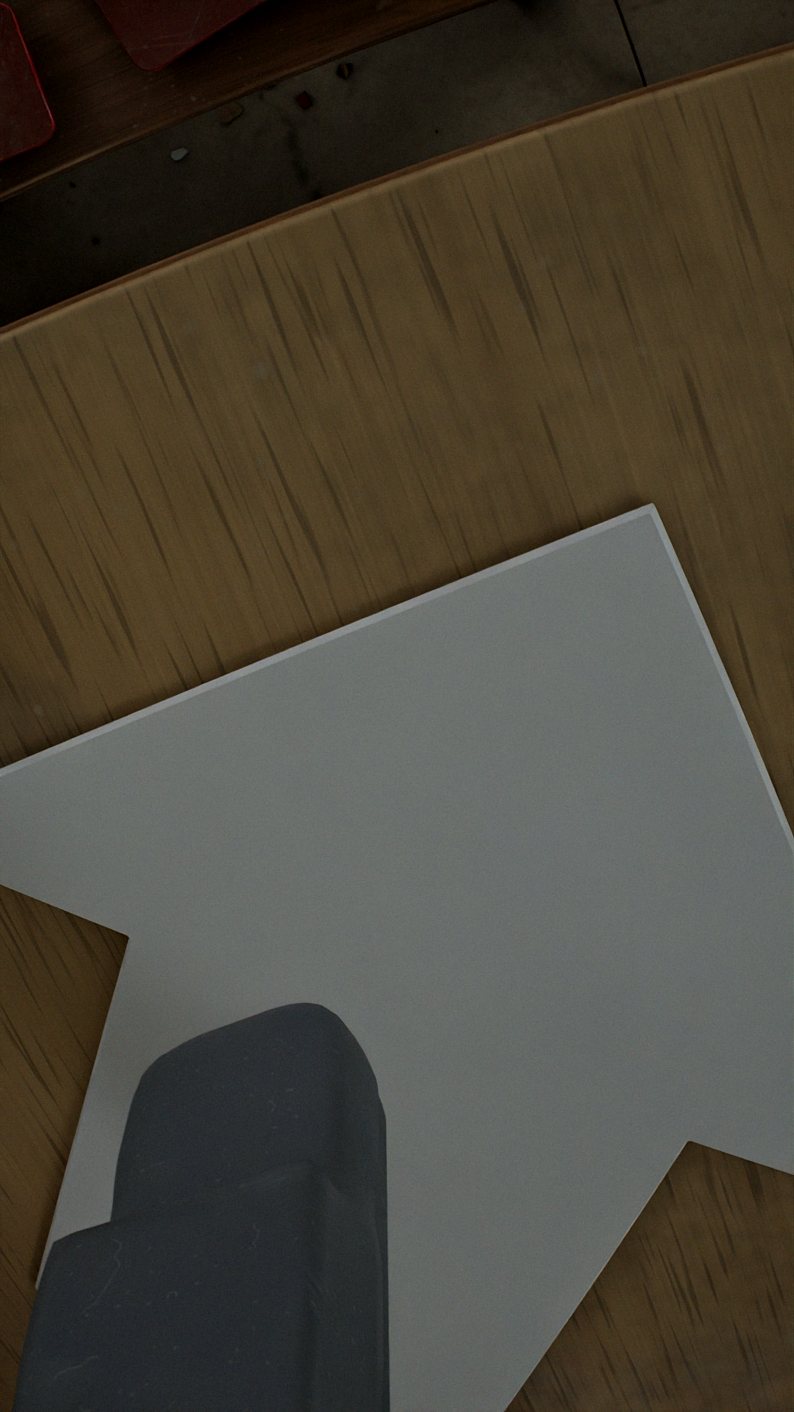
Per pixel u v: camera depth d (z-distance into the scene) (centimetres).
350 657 13.9
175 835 15.2
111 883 15.6
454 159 11.8
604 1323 17.8
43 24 47.0
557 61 80.7
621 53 79.9
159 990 16.2
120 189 88.4
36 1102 17.6
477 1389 18.6
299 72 47.5
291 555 13.7
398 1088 16.3
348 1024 16.0
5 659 14.8
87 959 16.4
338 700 14.2
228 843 15.1
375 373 12.8
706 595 13.2
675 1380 18.2
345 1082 11.0
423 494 13.2
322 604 13.9
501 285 12.2
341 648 13.9
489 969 15.3
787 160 11.3
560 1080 15.9
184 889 15.5
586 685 13.7
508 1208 16.9
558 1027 15.5
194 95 47.5
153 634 14.3
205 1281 8.5
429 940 15.3
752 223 11.6
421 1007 15.7
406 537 13.4
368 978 15.6
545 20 79.7
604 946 14.9
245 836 15.1
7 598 14.4
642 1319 17.7
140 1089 11.8
